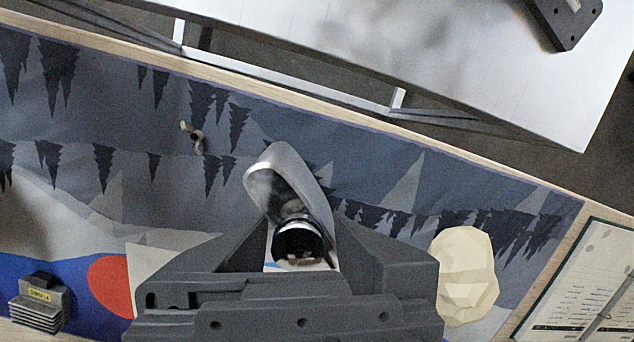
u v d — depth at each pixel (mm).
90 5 429
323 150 206
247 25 208
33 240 212
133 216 212
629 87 1131
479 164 222
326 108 195
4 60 160
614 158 1272
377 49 224
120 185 201
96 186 200
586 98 255
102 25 472
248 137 197
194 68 178
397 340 54
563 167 1258
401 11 214
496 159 1205
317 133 201
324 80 1019
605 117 1178
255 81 185
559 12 213
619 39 235
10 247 212
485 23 222
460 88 241
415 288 73
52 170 191
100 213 208
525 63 237
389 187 222
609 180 1322
